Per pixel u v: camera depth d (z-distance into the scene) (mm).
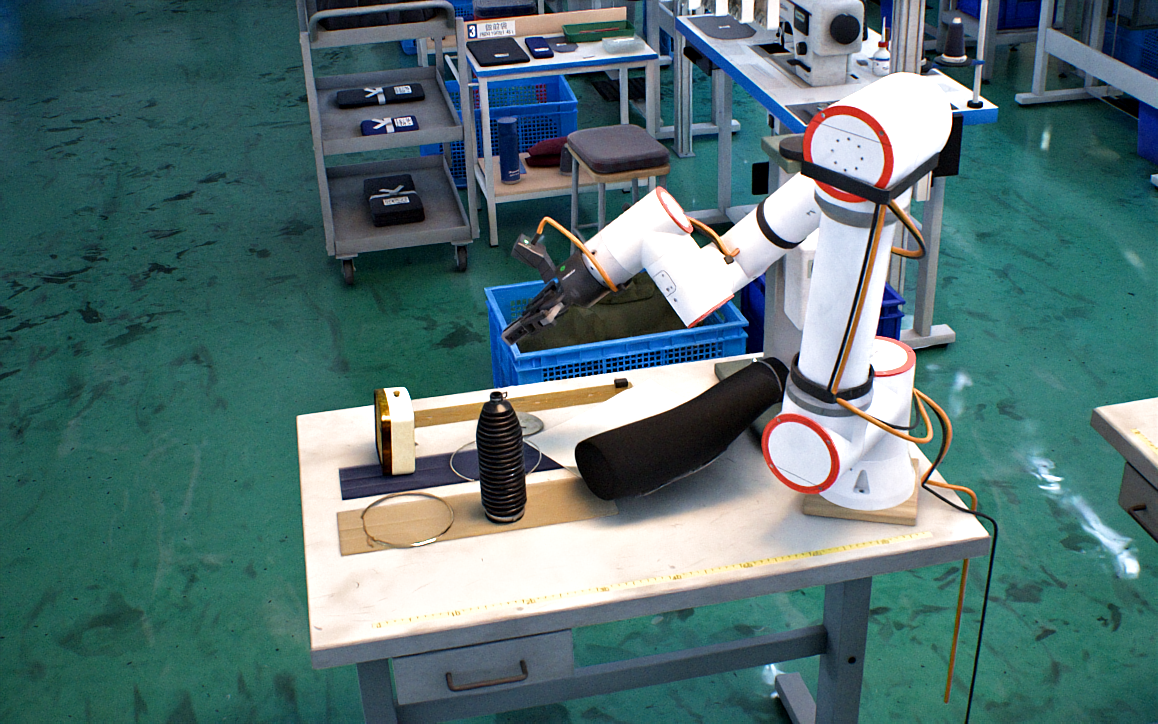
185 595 3015
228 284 4507
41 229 5027
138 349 4108
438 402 2233
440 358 3980
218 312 4318
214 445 3589
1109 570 2958
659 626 2863
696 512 1925
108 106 6407
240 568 3100
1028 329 4000
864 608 2218
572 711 2643
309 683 2742
